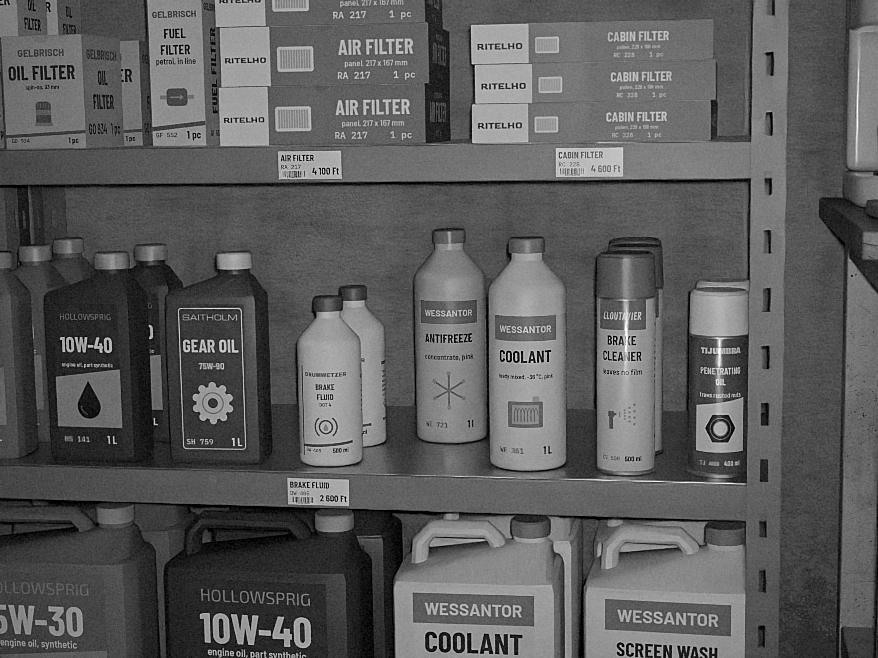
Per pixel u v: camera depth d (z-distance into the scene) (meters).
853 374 1.914
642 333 1.652
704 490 1.631
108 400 1.764
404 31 1.671
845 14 1.940
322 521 1.775
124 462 1.773
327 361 1.714
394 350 2.103
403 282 2.088
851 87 1.845
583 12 1.997
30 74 1.725
